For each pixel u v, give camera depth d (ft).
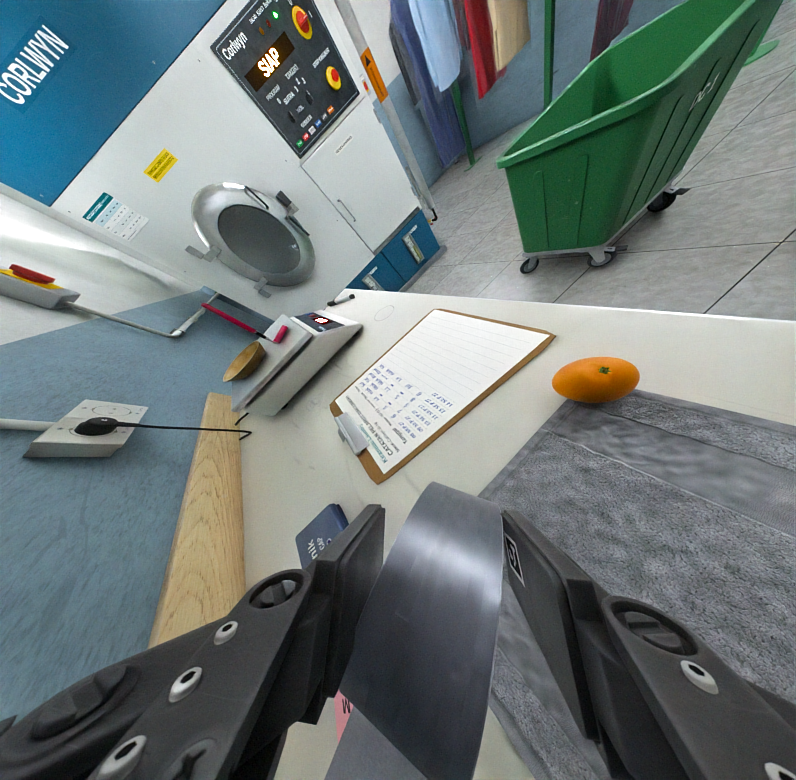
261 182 3.994
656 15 5.908
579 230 3.159
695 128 2.561
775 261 2.503
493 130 10.037
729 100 3.998
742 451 0.383
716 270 2.771
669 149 2.511
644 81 2.738
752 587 0.319
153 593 0.761
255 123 3.561
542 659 0.388
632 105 1.857
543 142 2.378
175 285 7.028
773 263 2.503
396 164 4.956
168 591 0.755
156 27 2.703
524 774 0.349
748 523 0.347
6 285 1.823
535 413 0.615
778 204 2.767
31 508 0.795
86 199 3.140
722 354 0.469
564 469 0.507
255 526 1.047
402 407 0.897
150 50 2.765
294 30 3.231
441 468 0.685
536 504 0.503
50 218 6.286
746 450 0.382
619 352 0.578
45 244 3.781
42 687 0.529
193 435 1.532
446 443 0.719
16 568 0.663
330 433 1.097
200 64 3.006
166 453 1.290
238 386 1.445
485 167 8.976
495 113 9.461
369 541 0.201
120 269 5.028
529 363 0.702
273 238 5.674
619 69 2.760
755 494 0.356
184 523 0.969
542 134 2.930
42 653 0.566
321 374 1.499
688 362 0.493
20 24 2.322
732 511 0.360
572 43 6.953
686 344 0.511
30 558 0.693
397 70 8.583
